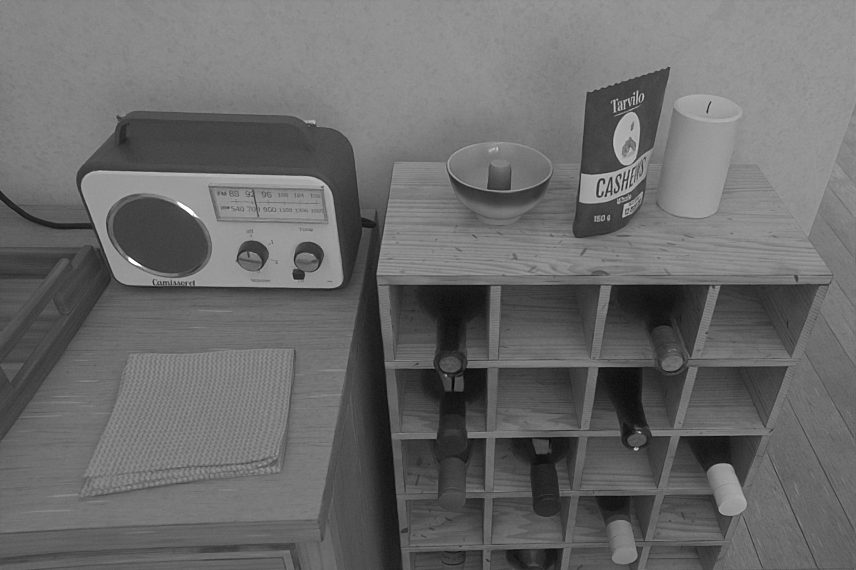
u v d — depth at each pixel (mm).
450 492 800
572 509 900
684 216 763
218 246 732
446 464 832
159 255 736
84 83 830
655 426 819
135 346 704
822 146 928
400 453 819
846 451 1802
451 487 805
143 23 793
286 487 580
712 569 1000
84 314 729
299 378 677
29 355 679
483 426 808
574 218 719
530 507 983
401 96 857
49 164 889
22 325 632
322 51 820
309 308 760
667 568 1040
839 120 907
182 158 692
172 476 574
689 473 904
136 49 810
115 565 596
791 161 938
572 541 944
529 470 897
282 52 819
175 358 669
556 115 881
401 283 670
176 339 714
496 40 822
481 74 845
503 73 846
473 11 802
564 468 902
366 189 930
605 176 683
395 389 756
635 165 705
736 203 794
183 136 729
